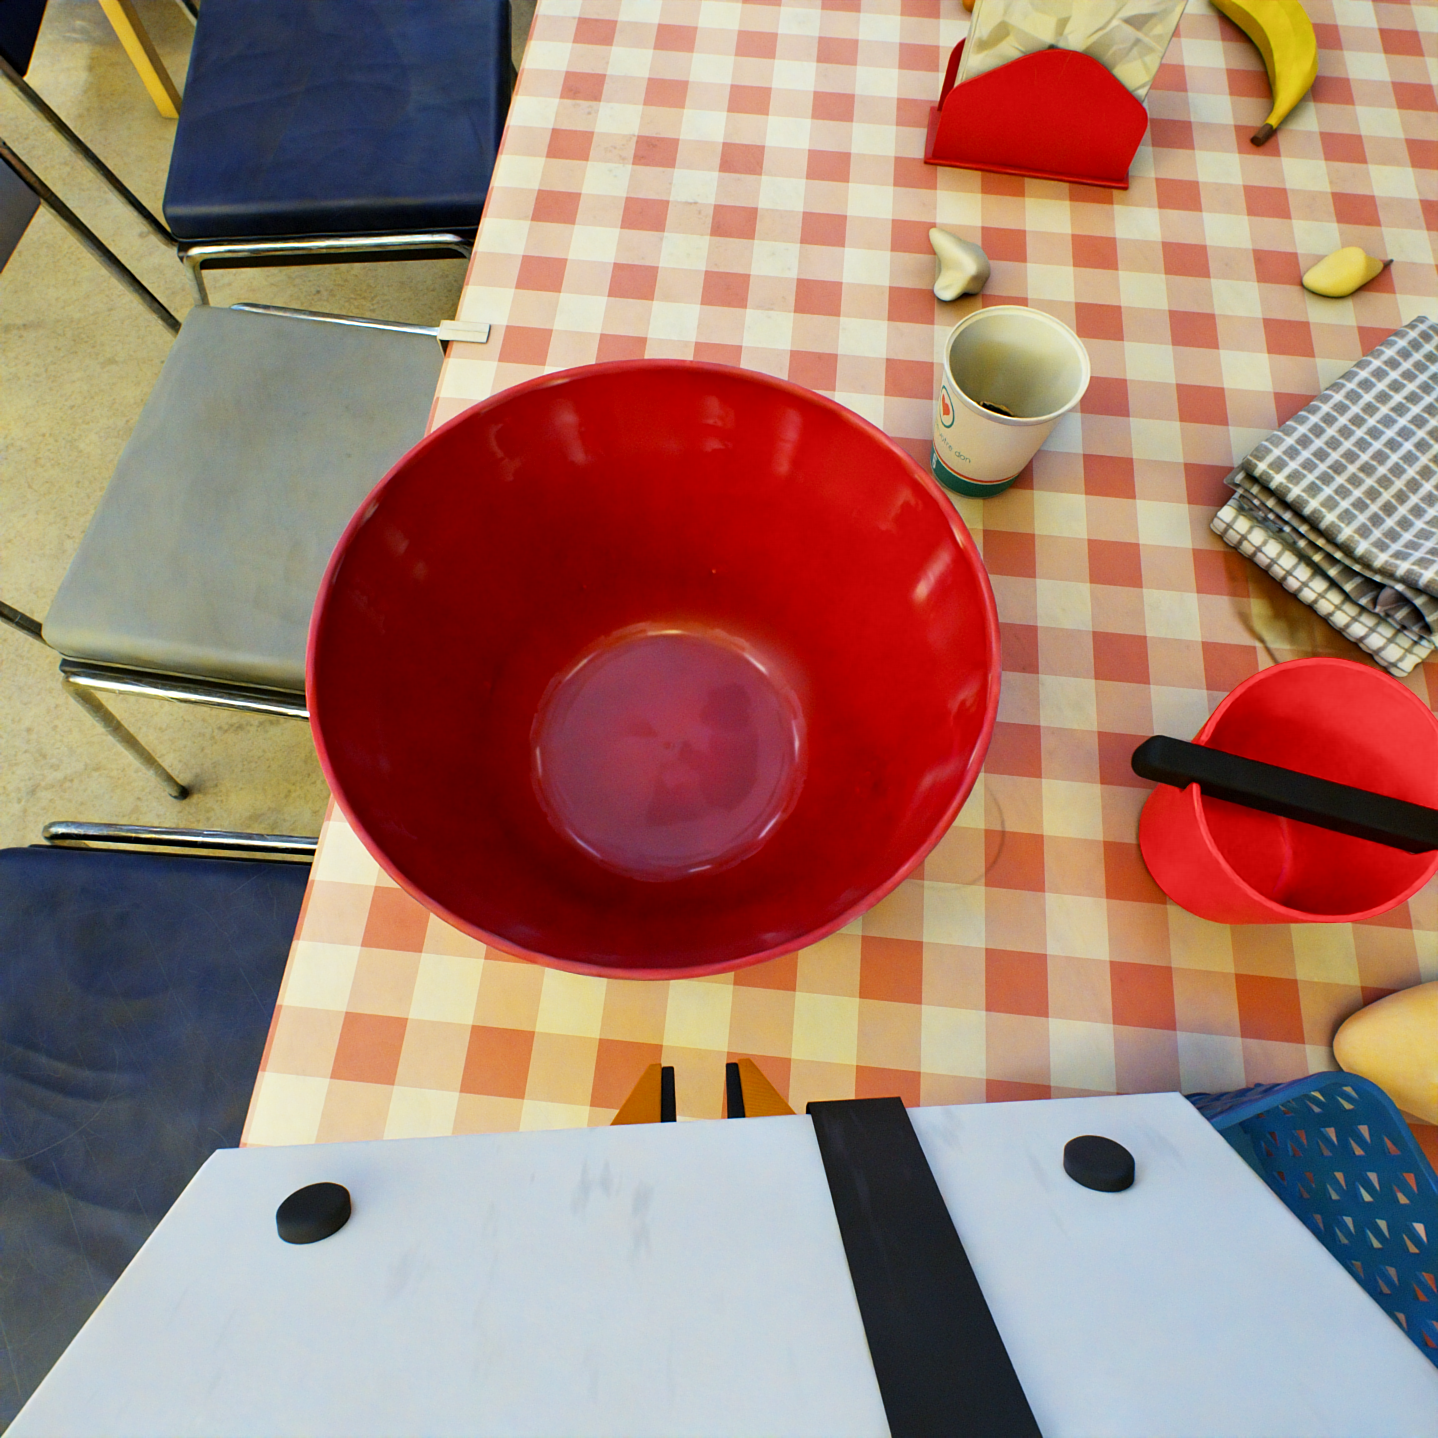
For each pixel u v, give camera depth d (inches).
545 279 26.15
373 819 14.92
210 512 36.17
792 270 26.39
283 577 35.17
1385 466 21.17
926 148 28.03
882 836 16.76
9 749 51.58
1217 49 30.05
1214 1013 19.19
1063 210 27.37
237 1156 3.68
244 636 34.26
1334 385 21.99
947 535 16.71
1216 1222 3.16
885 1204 3.25
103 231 65.55
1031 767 21.08
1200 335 25.72
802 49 29.79
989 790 20.87
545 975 19.29
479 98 44.78
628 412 18.45
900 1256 3.01
